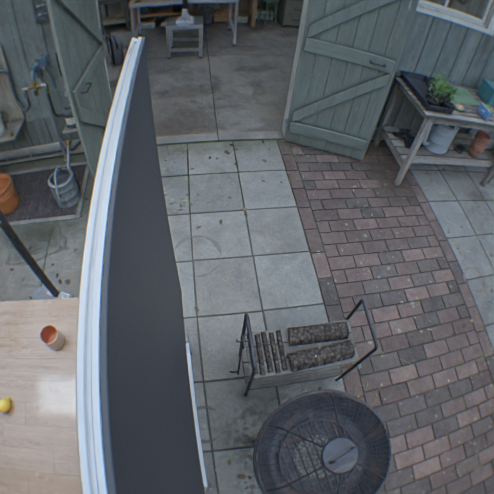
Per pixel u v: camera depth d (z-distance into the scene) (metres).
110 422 0.213
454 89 2.402
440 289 2.348
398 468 1.616
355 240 2.539
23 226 2.353
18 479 0.849
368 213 2.706
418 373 1.972
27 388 1.060
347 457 1.101
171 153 2.914
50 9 1.201
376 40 2.131
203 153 2.941
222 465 1.603
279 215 2.610
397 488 1.543
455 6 2.729
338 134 2.875
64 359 1.153
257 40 4.494
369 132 2.797
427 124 2.362
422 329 2.161
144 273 0.475
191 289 2.203
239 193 2.702
